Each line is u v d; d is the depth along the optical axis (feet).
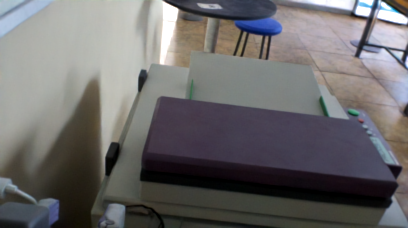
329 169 1.874
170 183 1.876
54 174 2.490
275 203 1.928
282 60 12.906
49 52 2.131
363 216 1.963
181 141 1.918
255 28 7.624
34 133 2.062
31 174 2.088
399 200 7.110
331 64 13.176
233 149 1.916
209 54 3.117
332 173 1.848
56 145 2.458
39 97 2.069
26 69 1.854
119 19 3.967
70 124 2.706
